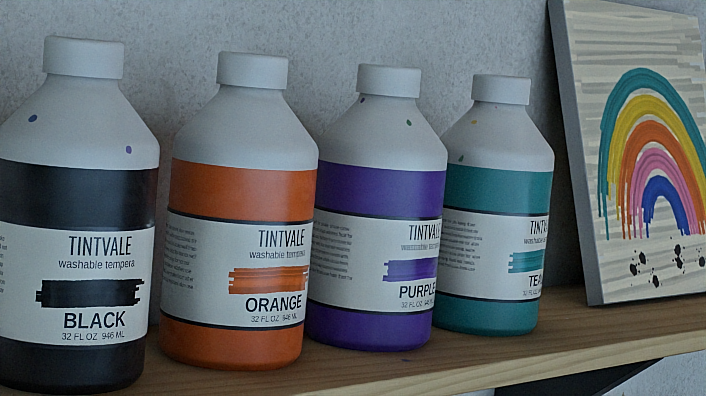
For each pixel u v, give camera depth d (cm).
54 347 76.6
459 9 118.5
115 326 78.1
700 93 141.4
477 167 104.4
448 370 93.0
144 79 95.3
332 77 108.6
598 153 126.0
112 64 78.6
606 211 125.5
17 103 88.3
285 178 86.2
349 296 95.8
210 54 99.3
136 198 78.1
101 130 76.6
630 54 132.7
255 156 85.1
